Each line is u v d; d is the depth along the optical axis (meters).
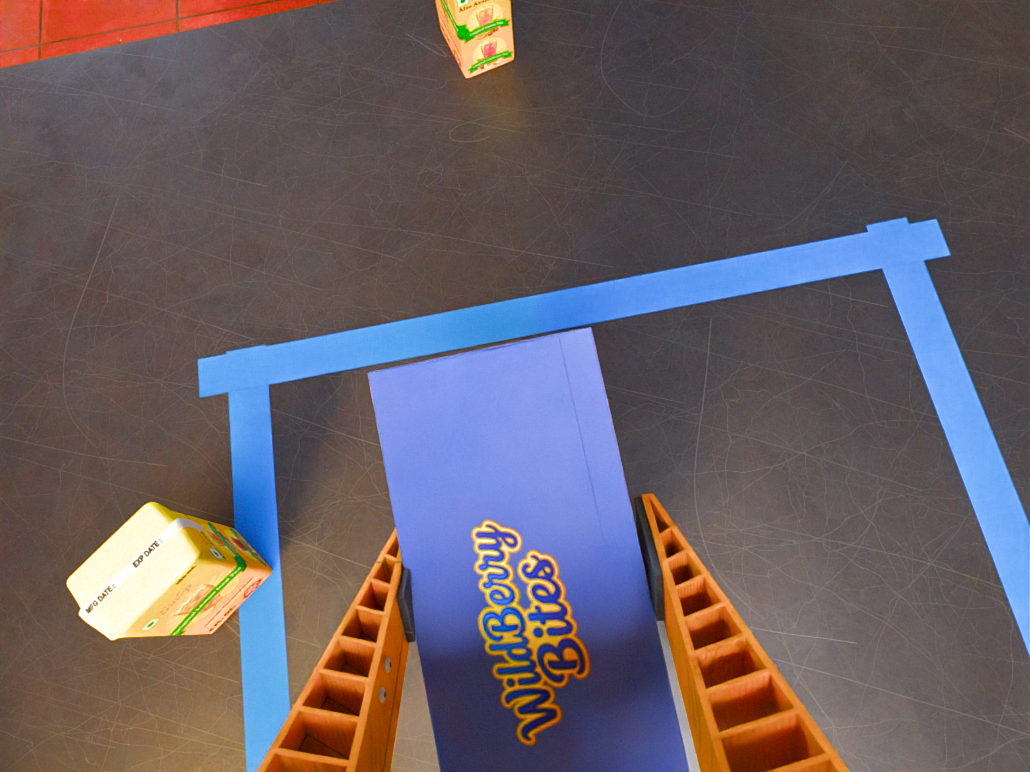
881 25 0.544
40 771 0.436
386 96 0.558
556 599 0.187
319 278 0.518
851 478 0.451
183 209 0.542
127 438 0.493
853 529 0.443
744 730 0.132
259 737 0.433
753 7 0.557
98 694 0.447
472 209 0.525
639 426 0.470
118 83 0.580
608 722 0.183
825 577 0.436
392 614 0.175
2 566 0.474
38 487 0.488
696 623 0.160
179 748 0.434
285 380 0.497
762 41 0.548
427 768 0.422
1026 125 0.512
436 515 0.190
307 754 0.139
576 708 0.183
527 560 0.188
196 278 0.525
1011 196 0.498
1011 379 0.462
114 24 1.740
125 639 0.455
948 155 0.510
